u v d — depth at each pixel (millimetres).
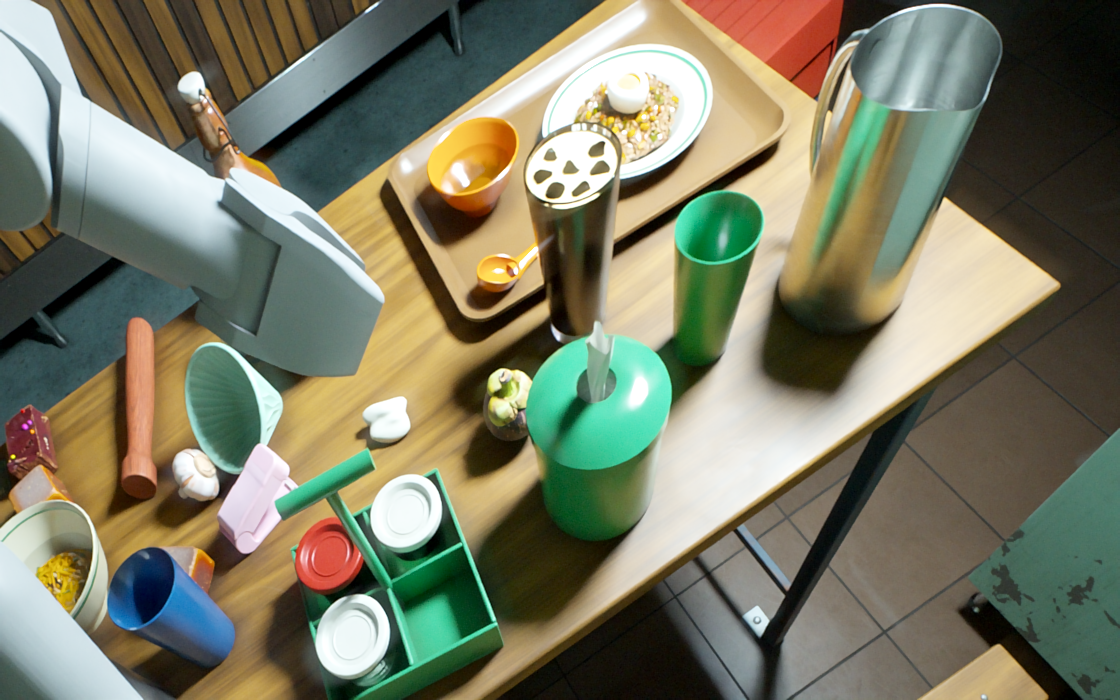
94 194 349
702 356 597
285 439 711
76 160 338
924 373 552
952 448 1288
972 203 1450
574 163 524
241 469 673
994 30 435
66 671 276
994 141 1486
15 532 678
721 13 994
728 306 547
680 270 533
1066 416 1253
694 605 1318
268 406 652
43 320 2015
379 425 663
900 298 562
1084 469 847
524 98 779
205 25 1662
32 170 329
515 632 571
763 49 947
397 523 565
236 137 1874
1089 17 1528
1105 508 846
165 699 610
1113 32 1499
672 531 564
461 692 566
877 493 1297
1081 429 1239
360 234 786
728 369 601
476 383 669
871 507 1291
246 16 1699
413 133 2009
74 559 680
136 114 1721
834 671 1212
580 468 482
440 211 759
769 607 1279
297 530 667
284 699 607
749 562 1318
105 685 294
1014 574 1023
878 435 737
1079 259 1347
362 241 781
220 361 652
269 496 646
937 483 1274
